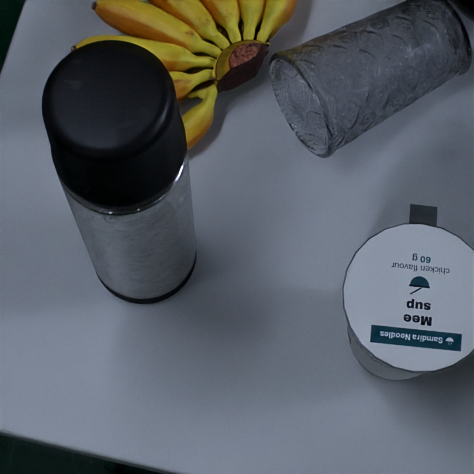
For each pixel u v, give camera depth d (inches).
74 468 57.50
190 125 30.74
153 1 31.66
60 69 21.00
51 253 30.73
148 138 20.64
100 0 31.11
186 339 30.00
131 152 20.60
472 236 31.03
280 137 31.91
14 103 32.18
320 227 31.06
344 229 31.05
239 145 31.82
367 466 28.97
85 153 20.55
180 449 29.06
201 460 28.97
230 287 30.48
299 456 29.03
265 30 31.11
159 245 25.77
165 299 30.35
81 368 29.71
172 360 29.81
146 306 30.28
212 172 31.55
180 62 30.67
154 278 28.02
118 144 20.51
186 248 27.90
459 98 32.40
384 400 29.53
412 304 26.14
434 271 26.41
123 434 29.16
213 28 31.18
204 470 28.89
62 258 30.68
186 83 30.46
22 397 29.43
